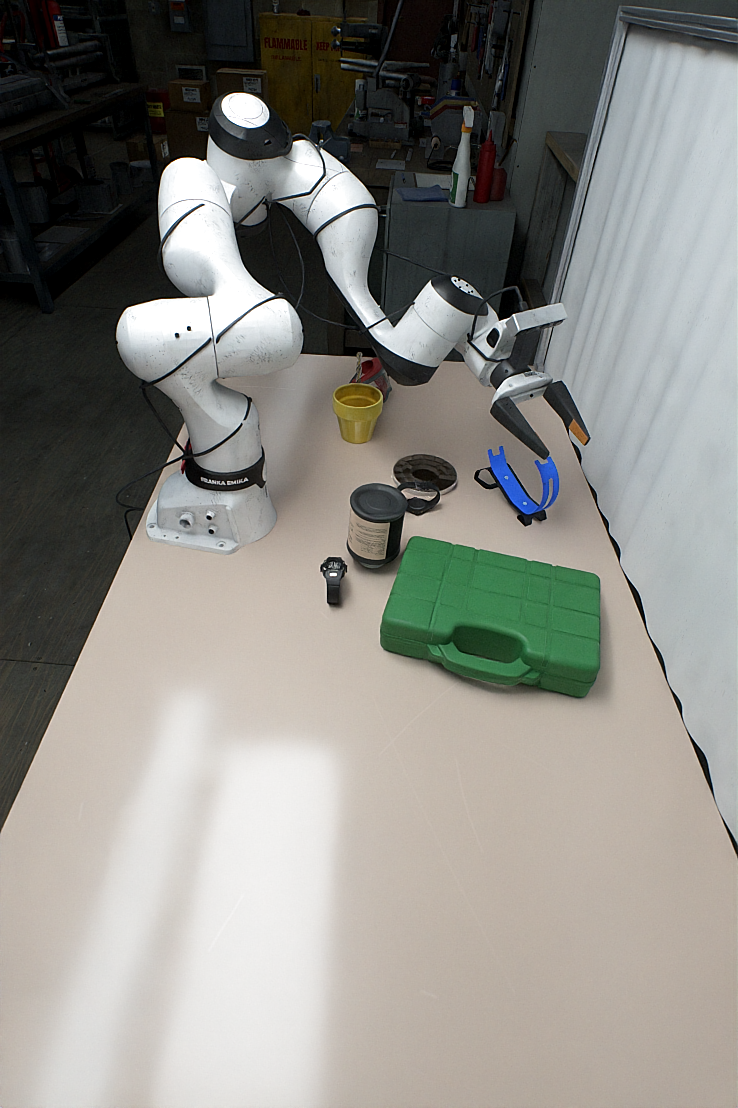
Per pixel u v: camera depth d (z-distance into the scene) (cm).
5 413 269.5
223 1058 56.2
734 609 75.0
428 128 329.3
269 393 144.7
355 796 74.7
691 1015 60.2
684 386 89.9
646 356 102.6
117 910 64.6
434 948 63.4
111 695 83.5
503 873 69.0
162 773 75.8
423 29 683.5
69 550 209.1
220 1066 55.8
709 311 83.8
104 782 74.6
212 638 91.3
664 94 99.4
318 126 251.4
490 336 97.7
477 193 213.4
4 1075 54.7
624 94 115.8
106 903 65.1
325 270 103.6
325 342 335.5
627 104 114.7
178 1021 58.1
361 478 121.9
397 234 215.6
